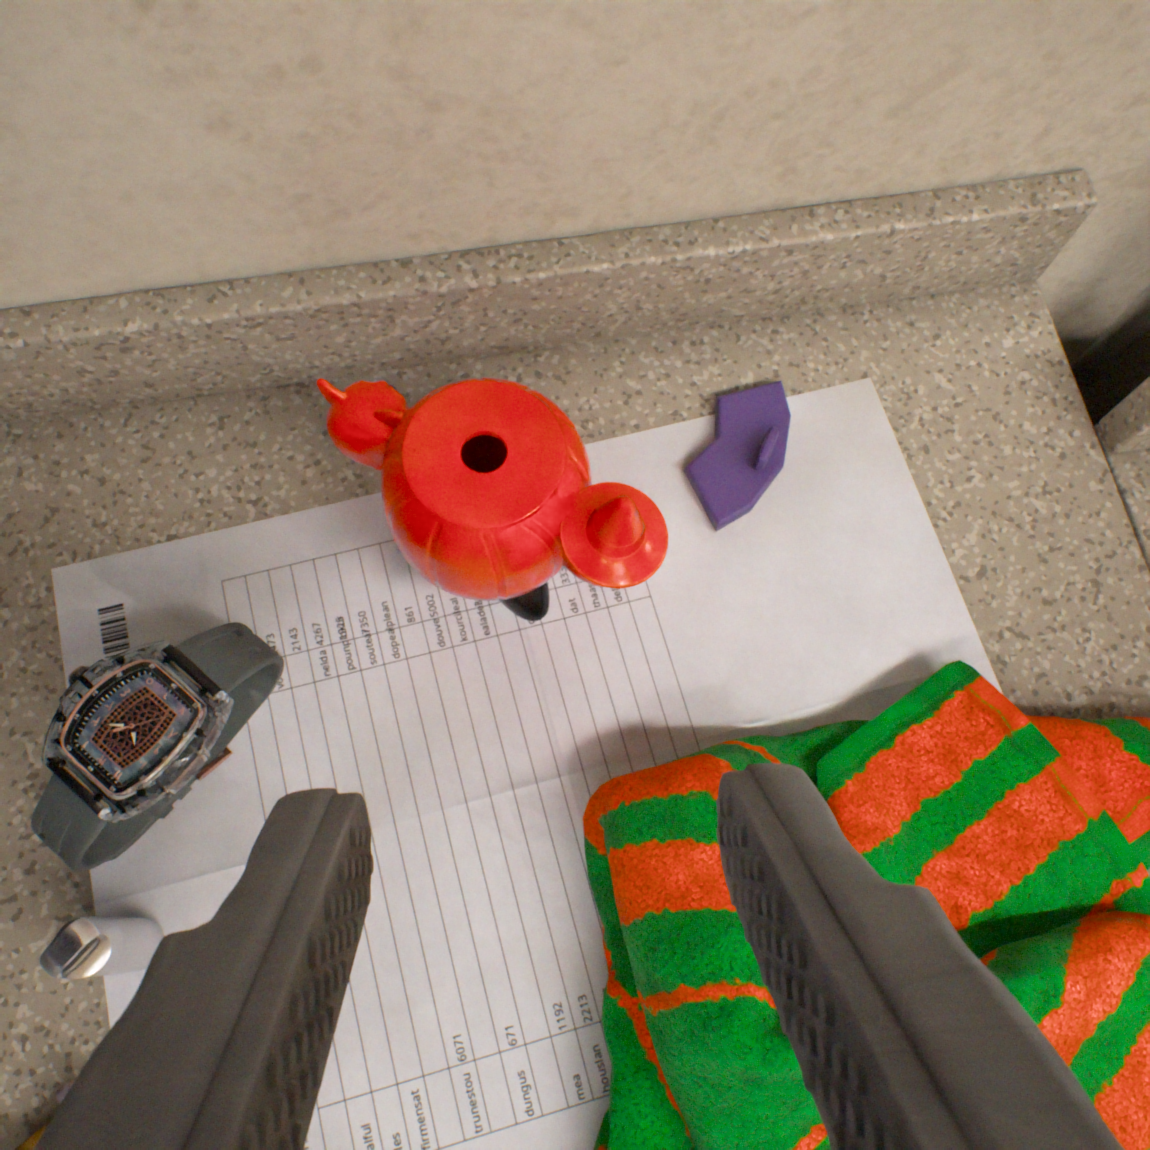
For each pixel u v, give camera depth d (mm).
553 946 335
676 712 362
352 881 122
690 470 385
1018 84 341
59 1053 319
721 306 403
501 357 407
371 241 354
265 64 278
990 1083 73
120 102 281
